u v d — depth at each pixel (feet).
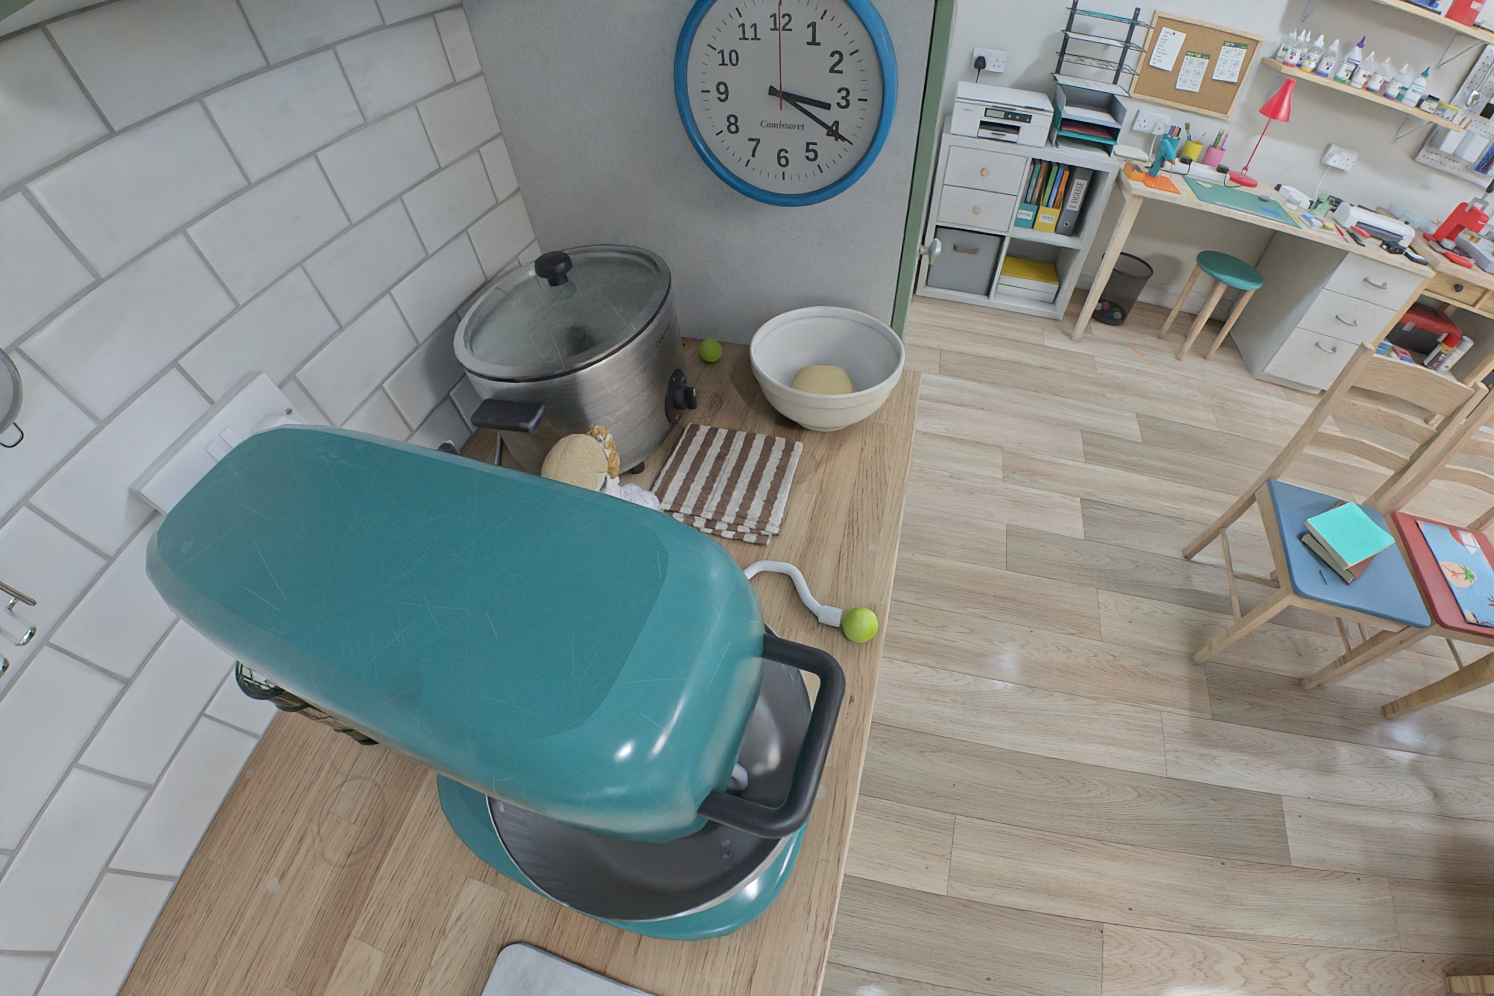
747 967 1.252
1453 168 5.464
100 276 0.905
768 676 1.308
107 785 1.062
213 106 1.021
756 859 1.123
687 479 2.156
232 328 1.246
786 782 1.271
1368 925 3.409
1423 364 6.751
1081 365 7.558
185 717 1.274
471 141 1.902
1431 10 4.092
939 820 4.109
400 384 1.895
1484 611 3.455
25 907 0.850
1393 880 3.582
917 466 6.312
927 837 4.037
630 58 1.744
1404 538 3.950
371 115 1.462
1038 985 3.406
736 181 1.966
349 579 0.587
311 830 1.384
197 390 1.195
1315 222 5.675
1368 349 3.309
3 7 0.459
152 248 0.998
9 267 0.728
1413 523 4.028
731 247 2.323
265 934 1.207
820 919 1.319
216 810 1.383
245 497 0.665
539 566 0.601
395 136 1.574
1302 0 4.846
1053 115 6.568
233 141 1.098
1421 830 3.788
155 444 1.112
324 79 1.274
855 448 2.303
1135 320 8.385
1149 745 4.408
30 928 0.855
